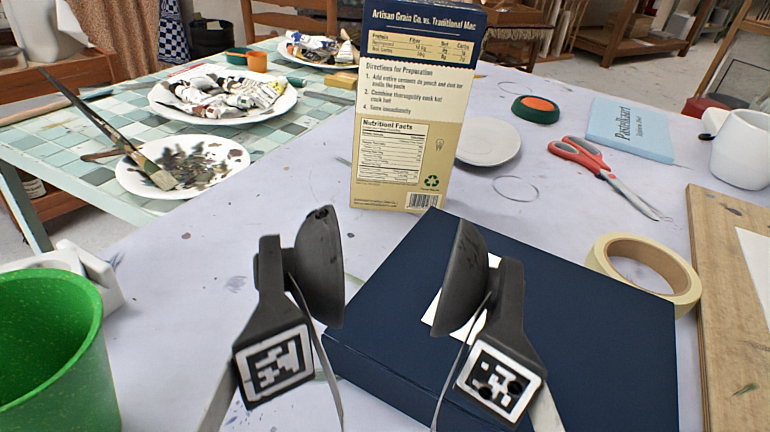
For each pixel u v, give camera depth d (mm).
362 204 451
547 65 3823
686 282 387
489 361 107
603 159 630
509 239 380
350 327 282
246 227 411
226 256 376
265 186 470
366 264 389
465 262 120
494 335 106
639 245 430
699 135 721
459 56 359
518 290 120
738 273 423
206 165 552
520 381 104
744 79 2727
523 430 238
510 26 2136
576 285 341
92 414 200
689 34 4779
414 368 262
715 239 469
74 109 650
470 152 581
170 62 2409
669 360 290
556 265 358
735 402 298
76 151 555
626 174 599
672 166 641
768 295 397
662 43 4492
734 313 374
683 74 4223
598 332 303
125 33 2233
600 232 474
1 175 601
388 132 399
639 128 718
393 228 436
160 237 385
